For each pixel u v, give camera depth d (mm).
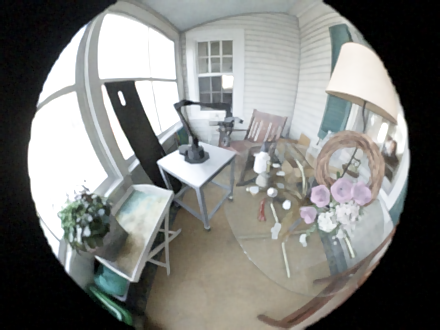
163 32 998
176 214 1181
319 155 435
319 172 439
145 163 968
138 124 917
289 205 437
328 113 1030
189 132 796
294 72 1574
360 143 282
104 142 614
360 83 150
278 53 1435
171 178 1340
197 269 723
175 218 1138
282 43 1312
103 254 322
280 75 1655
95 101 474
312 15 549
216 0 678
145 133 1003
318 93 1191
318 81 1139
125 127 774
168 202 769
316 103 1286
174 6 633
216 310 433
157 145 1166
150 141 1065
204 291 569
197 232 1016
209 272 706
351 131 315
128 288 340
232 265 753
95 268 330
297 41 1221
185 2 612
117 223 473
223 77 1833
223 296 536
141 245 511
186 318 349
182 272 691
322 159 422
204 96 2055
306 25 841
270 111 2055
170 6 608
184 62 1682
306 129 1606
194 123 2348
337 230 274
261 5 792
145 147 990
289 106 1948
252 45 1434
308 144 1535
